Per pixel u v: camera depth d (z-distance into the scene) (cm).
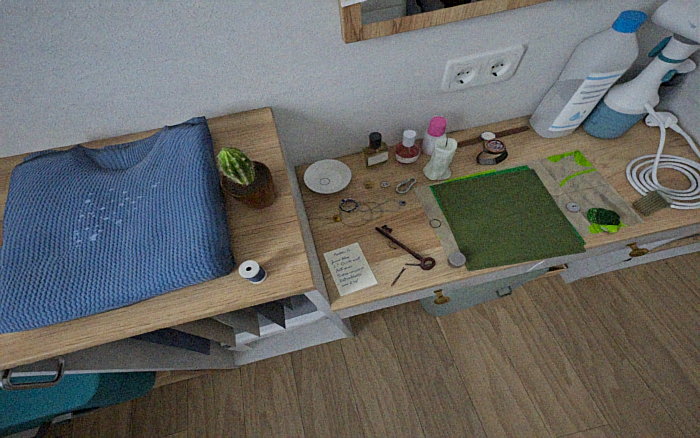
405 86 65.0
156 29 45.3
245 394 120.6
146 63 49.1
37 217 45.0
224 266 41.4
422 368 121.2
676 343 120.9
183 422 117.6
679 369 116.8
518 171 74.2
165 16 44.1
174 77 52.0
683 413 110.6
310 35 51.0
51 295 39.1
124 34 45.0
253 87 57.0
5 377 45.8
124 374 76.3
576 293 131.7
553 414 111.9
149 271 40.3
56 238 43.8
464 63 62.2
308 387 120.4
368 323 130.6
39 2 40.2
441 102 71.8
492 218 68.4
